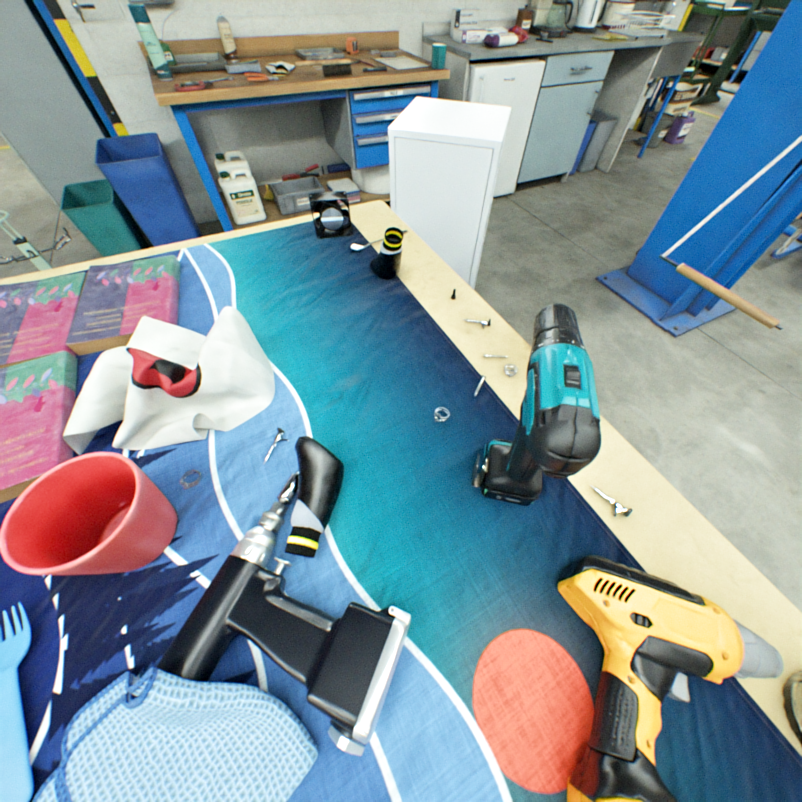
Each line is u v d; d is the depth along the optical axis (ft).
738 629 0.972
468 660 1.043
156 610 1.098
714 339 6.142
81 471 1.096
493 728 0.954
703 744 0.947
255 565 1.080
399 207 4.338
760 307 6.739
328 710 0.829
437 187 4.040
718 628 0.952
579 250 7.825
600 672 0.970
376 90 6.050
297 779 0.853
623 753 0.818
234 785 0.857
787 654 1.078
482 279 7.045
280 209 7.002
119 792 0.845
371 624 0.946
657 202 9.435
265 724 0.906
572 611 1.128
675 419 5.066
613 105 9.666
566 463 0.797
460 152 3.704
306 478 1.226
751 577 1.209
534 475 1.242
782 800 0.888
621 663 0.933
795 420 5.115
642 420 5.039
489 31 7.538
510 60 7.051
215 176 7.558
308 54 6.593
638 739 0.836
